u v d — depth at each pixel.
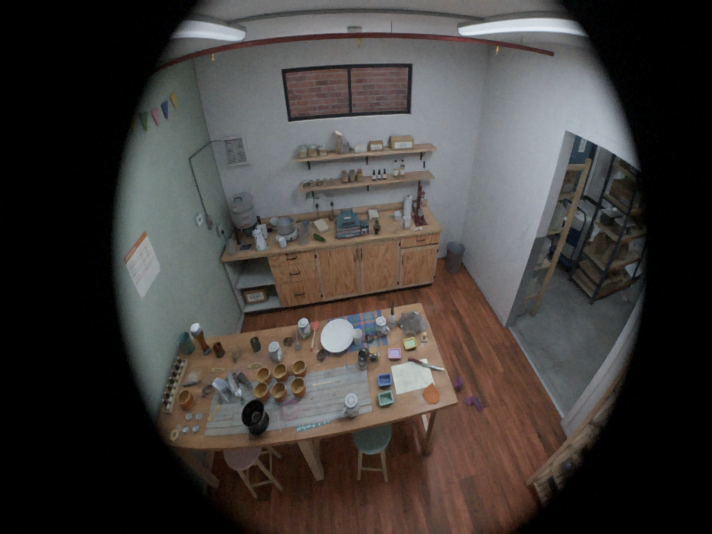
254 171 2.984
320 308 3.436
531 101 2.298
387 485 1.933
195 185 2.339
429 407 1.564
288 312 3.382
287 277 3.092
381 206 3.539
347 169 3.221
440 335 3.086
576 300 3.435
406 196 3.379
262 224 3.001
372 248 3.146
